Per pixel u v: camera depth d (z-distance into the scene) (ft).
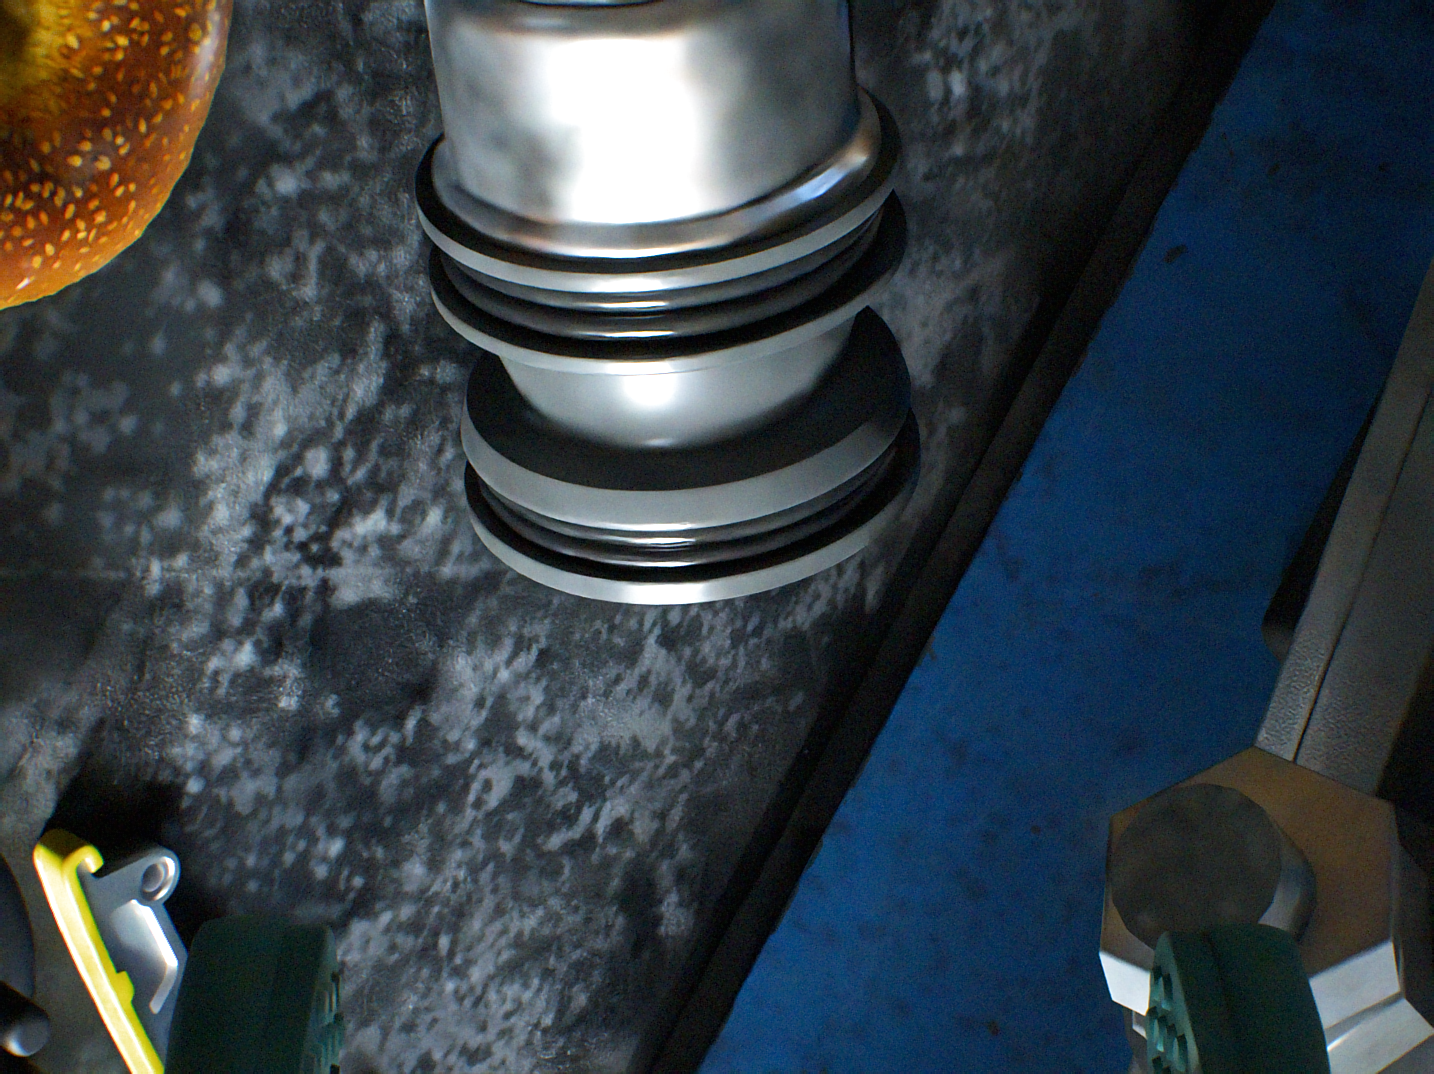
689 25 1.568
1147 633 2.258
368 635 1.908
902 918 2.257
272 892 1.918
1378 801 1.184
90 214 1.477
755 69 1.599
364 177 1.764
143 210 1.512
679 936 2.320
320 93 1.711
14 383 1.603
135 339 1.663
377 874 1.998
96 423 1.661
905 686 2.336
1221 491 2.276
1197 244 2.373
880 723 2.371
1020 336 2.419
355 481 1.849
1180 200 2.396
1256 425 2.285
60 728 1.718
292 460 1.798
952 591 2.389
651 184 1.616
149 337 1.671
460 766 2.030
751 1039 2.274
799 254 1.647
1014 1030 2.179
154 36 1.473
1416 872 1.226
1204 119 2.456
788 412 1.754
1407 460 1.399
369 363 1.823
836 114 1.669
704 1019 2.338
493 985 2.146
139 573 1.727
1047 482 2.349
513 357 1.685
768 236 1.643
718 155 1.615
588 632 2.093
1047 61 2.312
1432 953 1.233
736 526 1.739
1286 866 1.125
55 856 1.721
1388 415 1.407
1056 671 2.280
